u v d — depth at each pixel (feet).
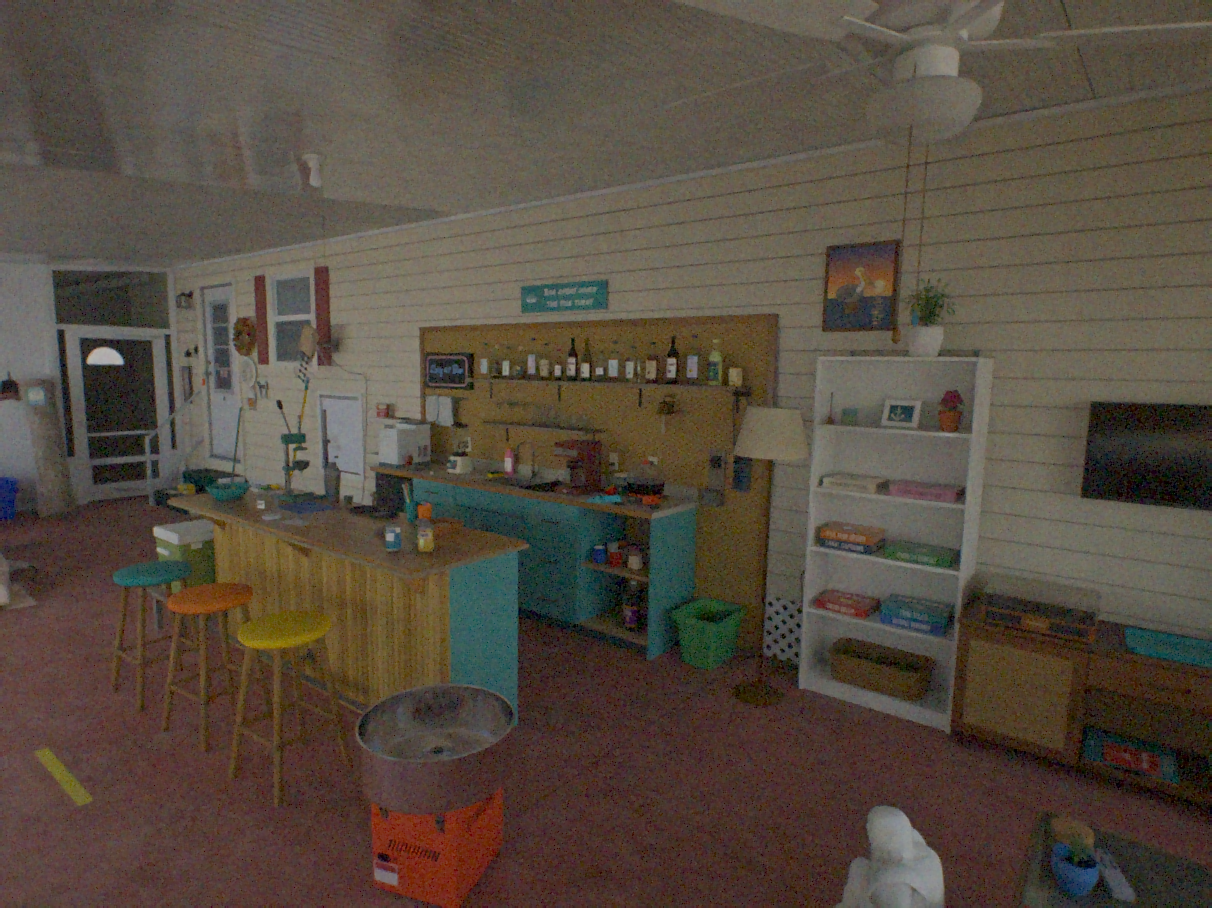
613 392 15.694
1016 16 6.931
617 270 15.396
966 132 11.050
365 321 21.334
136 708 11.478
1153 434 9.612
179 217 16.788
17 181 12.313
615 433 15.767
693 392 14.427
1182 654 9.199
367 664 11.143
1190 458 9.395
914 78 4.370
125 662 13.220
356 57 7.272
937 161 11.318
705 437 14.352
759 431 11.281
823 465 12.383
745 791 9.485
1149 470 9.676
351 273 21.571
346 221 18.525
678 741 10.732
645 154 12.214
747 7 4.073
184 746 10.368
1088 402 10.387
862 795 9.438
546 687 12.472
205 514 12.572
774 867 8.041
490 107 9.157
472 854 7.505
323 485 23.717
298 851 8.176
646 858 8.154
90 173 11.903
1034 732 9.935
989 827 8.814
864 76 8.548
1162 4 6.766
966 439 11.399
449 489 16.851
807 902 7.519
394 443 18.294
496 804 8.009
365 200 15.540
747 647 14.207
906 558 11.364
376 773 7.028
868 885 5.956
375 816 7.438
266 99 8.472
